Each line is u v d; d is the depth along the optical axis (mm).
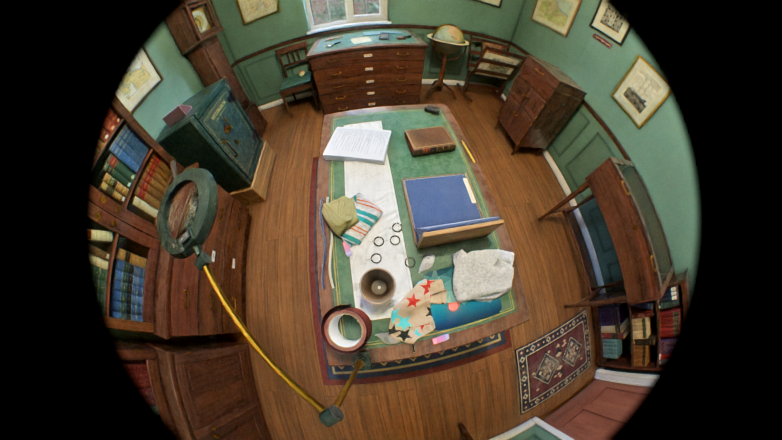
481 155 1907
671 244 461
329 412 198
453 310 613
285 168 1797
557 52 1157
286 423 849
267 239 1485
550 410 841
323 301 622
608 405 445
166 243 203
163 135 643
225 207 1156
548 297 1306
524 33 1440
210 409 435
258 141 1533
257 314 1223
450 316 605
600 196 861
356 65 1485
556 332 1166
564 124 1525
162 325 425
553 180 1831
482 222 607
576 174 1546
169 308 502
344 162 863
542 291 1331
